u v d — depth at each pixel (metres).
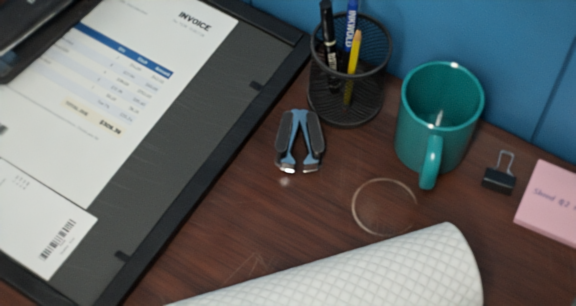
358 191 1.075
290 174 1.084
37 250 1.023
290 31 1.157
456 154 1.053
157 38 1.155
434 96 1.089
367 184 1.079
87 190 1.058
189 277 1.024
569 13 0.940
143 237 1.033
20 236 1.030
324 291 0.919
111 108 1.108
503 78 1.066
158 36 1.156
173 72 1.132
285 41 1.152
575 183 1.073
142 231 1.036
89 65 1.135
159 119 1.102
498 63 1.052
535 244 1.047
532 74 1.036
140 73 1.131
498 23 1.005
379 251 0.948
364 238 1.048
